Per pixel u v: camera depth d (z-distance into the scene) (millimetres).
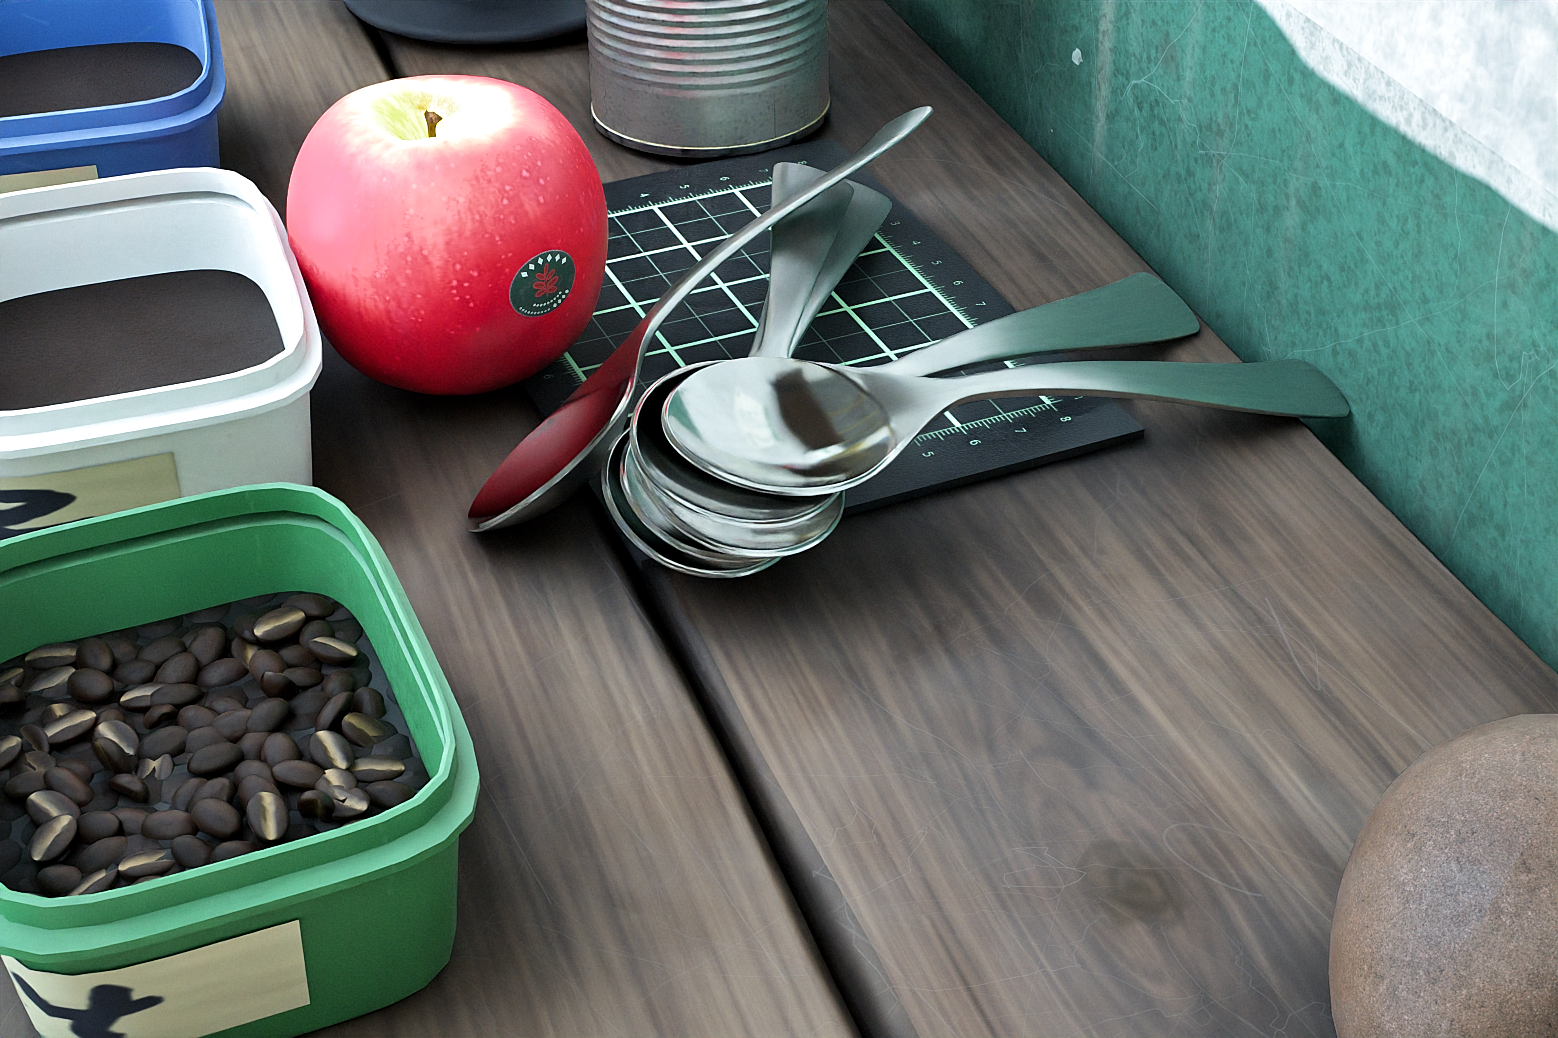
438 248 510
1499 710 460
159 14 680
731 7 641
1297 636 480
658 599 500
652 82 656
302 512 443
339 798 394
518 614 487
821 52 673
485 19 737
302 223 524
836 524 480
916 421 487
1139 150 640
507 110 531
